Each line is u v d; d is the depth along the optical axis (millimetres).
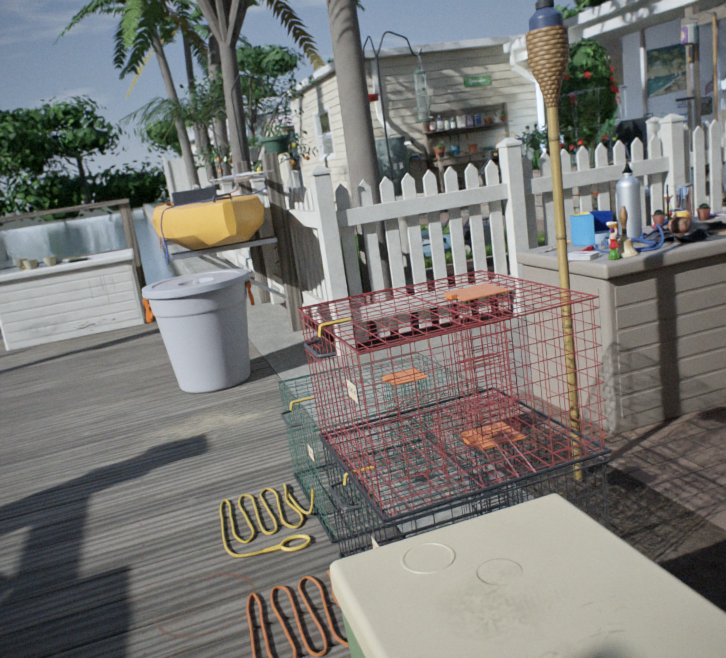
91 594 1850
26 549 2146
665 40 11897
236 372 3494
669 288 2291
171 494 2383
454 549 1083
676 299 2308
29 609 1822
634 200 2446
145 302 3423
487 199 3858
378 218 3684
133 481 2535
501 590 968
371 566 1070
